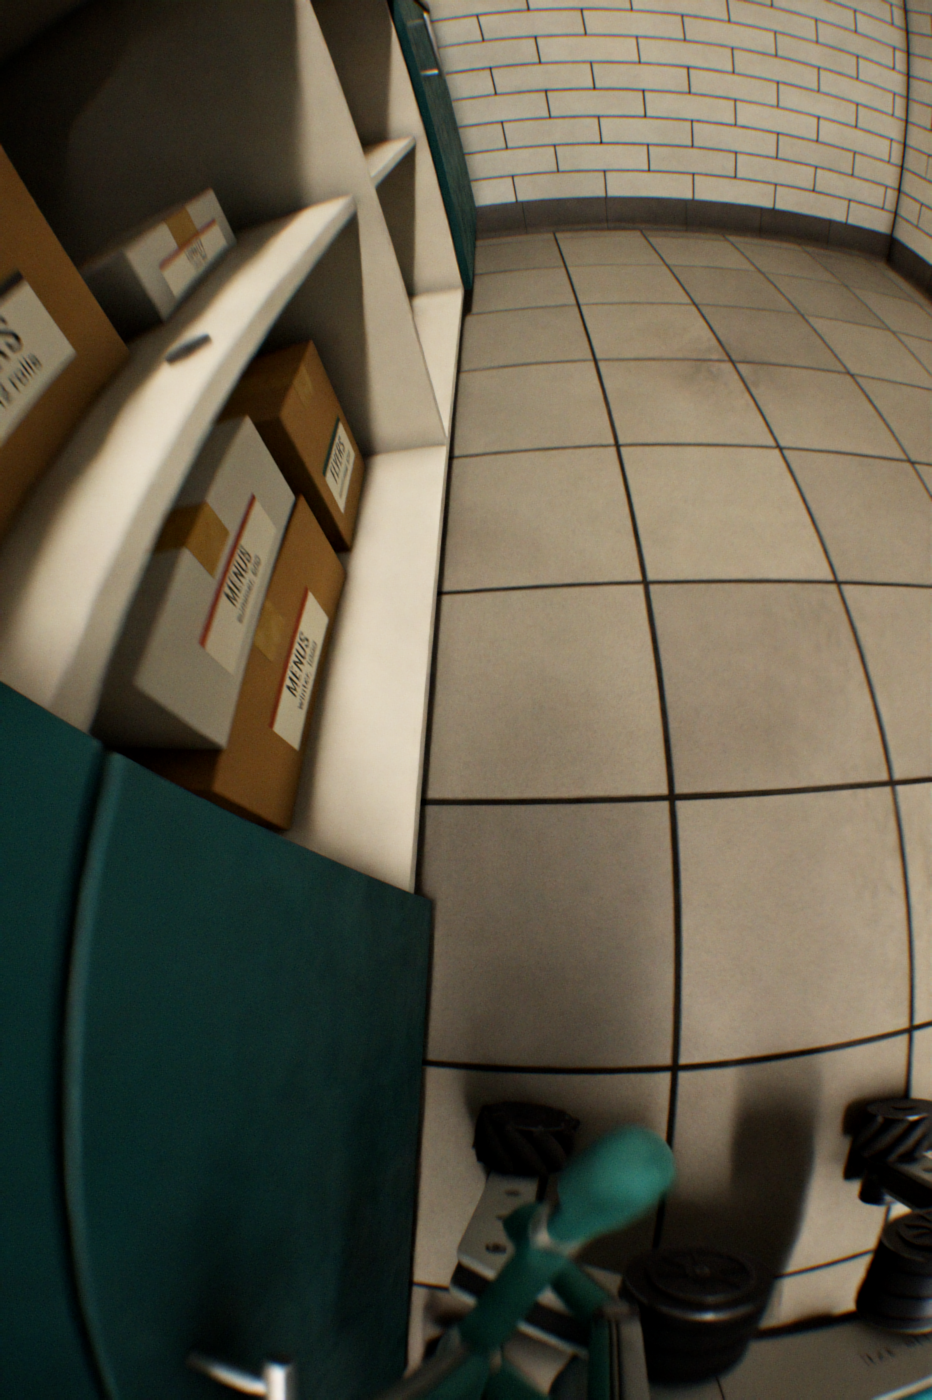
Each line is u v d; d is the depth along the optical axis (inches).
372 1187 11.16
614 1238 15.09
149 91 9.02
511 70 31.82
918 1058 14.85
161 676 13.45
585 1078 18.69
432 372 32.43
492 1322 3.26
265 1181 6.78
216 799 17.15
